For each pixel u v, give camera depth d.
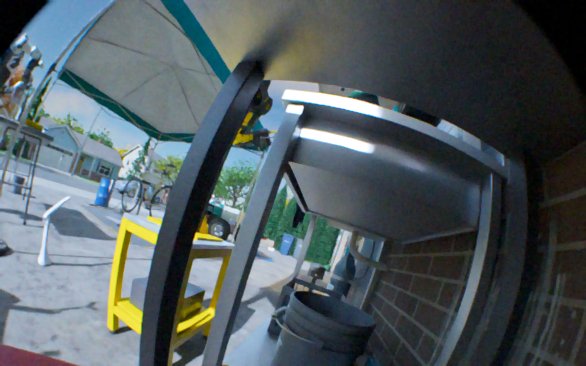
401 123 0.283
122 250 0.529
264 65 0.245
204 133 0.240
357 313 0.554
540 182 0.125
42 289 0.419
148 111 2.949
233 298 0.339
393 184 0.327
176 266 0.250
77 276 0.699
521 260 0.133
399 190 0.323
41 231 0.779
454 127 0.305
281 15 0.140
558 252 0.084
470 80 0.115
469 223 0.283
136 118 3.031
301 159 0.370
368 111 0.299
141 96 2.466
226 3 0.122
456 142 0.255
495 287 0.224
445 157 0.299
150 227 0.508
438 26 0.076
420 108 0.216
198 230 0.702
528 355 0.092
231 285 0.341
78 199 2.634
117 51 1.187
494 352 0.132
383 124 0.307
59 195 2.105
